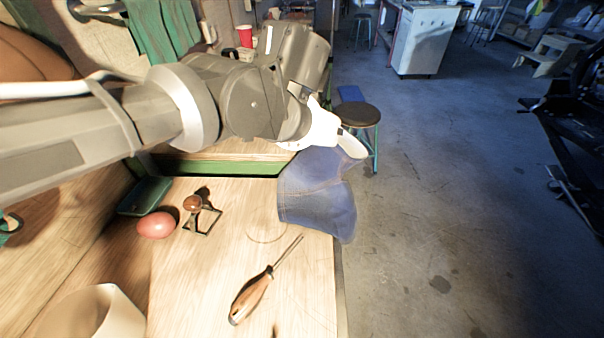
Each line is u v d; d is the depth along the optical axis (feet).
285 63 0.625
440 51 9.506
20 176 0.268
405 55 9.681
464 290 3.857
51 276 1.340
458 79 10.277
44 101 0.330
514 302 3.707
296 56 0.651
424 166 6.128
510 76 10.384
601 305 3.647
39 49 1.005
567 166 5.247
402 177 5.846
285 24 0.619
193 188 1.976
